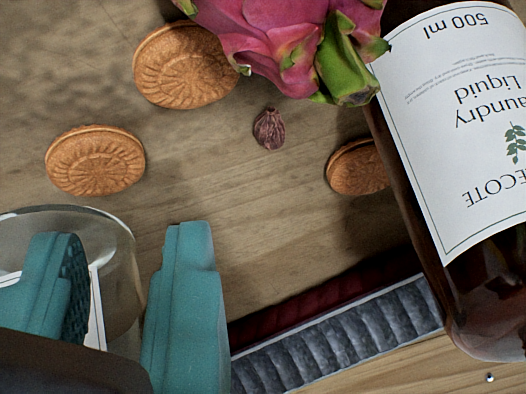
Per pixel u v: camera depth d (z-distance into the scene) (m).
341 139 0.400
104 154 0.344
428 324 0.558
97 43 0.306
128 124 0.352
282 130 0.365
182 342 0.161
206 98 0.327
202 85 0.319
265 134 0.361
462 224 0.261
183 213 0.427
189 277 0.179
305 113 0.375
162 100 0.321
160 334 0.165
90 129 0.339
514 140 0.265
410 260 0.482
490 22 0.296
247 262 0.493
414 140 0.285
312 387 0.703
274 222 0.458
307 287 0.546
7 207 0.385
